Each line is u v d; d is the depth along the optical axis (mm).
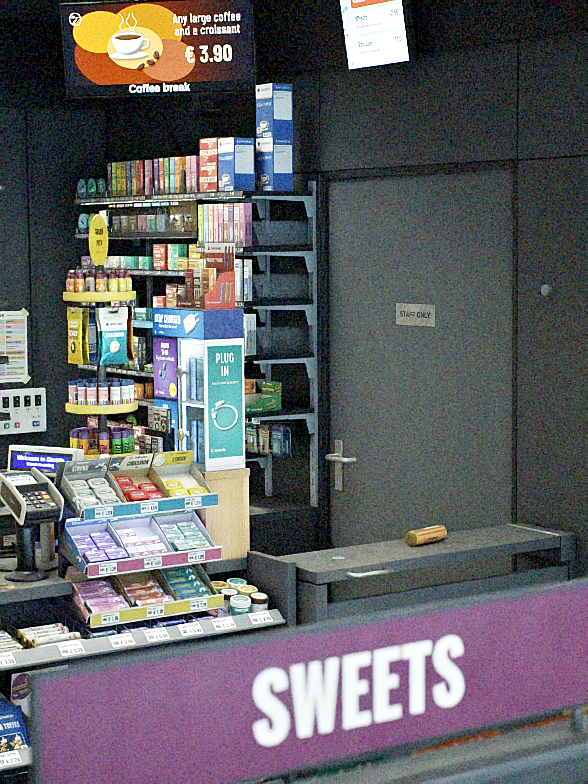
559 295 4797
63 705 1228
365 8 5281
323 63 5646
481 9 4968
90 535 4254
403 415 5465
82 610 4175
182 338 4502
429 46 5178
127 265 6321
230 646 1308
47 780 1225
